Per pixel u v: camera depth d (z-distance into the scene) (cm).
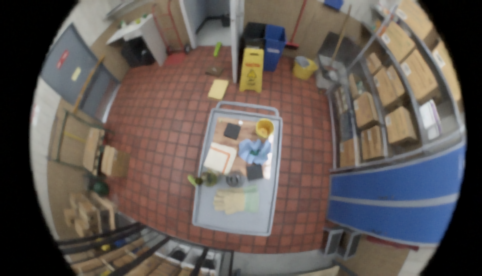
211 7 208.9
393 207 51.0
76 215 52.4
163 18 133.2
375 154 90.8
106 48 109.5
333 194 139.1
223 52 206.9
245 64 147.8
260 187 74.5
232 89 185.3
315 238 135.2
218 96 175.7
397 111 62.2
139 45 163.9
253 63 146.1
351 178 114.0
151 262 70.6
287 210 145.9
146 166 149.6
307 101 187.2
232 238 133.6
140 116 168.2
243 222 68.5
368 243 83.2
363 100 108.9
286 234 137.2
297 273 118.5
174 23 148.8
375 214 67.5
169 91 181.0
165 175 148.9
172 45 197.4
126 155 141.9
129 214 127.3
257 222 68.9
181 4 114.4
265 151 74.4
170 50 195.7
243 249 129.9
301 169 160.3
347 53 163.1
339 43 137.0
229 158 77.4
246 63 146.5
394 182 57.7
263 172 76.6
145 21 108.7
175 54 204.7
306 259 125.7
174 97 178.4
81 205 64.1
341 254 103.7
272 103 182.3
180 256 109.5
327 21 122.2
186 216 137.4
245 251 129.2
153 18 120.6
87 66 85.7
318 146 169.3
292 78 197.6
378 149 87.5
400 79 57.3
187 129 166.4
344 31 125.9
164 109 172.6
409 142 58.6
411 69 37.4
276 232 137.8
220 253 126.5
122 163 133.3
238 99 181.2
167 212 136.2
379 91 85.2
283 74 198.5
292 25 148.1
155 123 166.3
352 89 126.5
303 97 188.6
